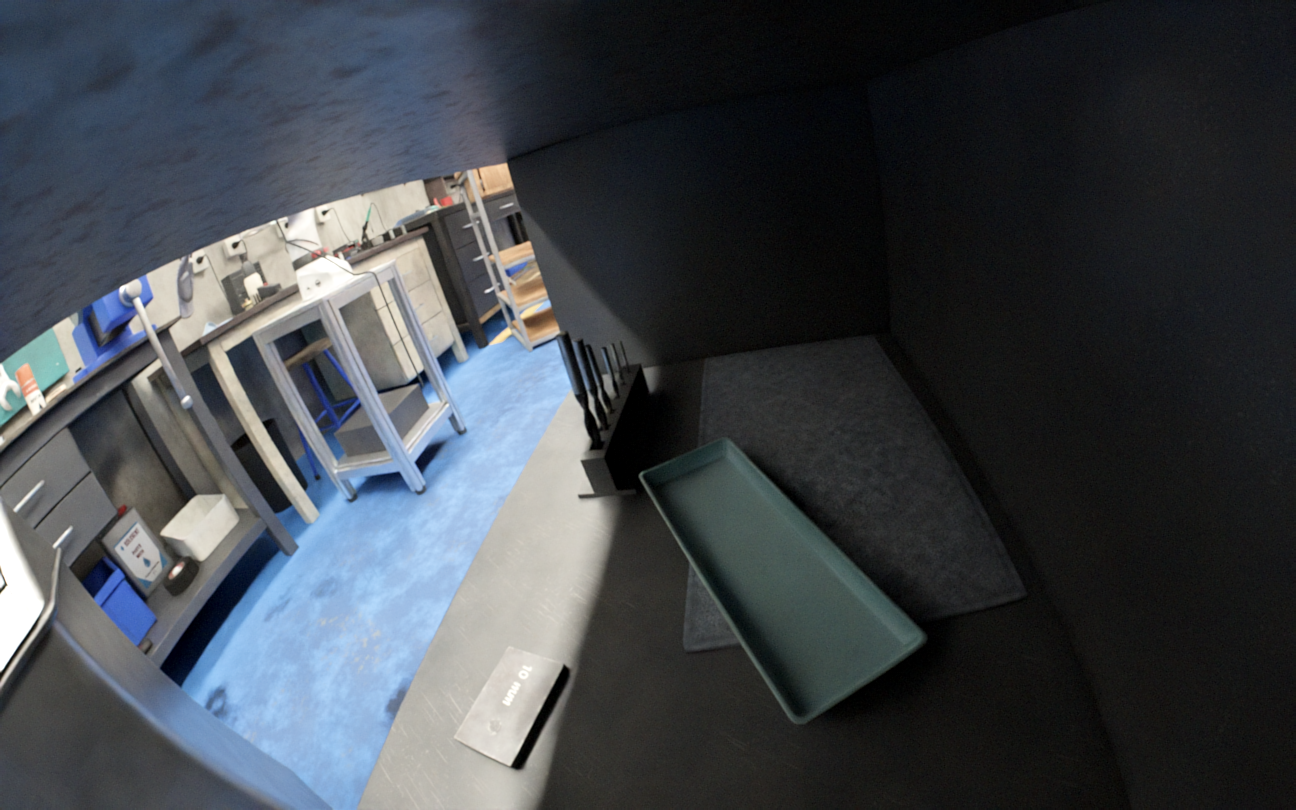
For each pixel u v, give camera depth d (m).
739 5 0.139
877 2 0.143
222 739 0.354
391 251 1.880
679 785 0.201
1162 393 0.134
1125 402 0.161
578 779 0.210
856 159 0.500
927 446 0.389
